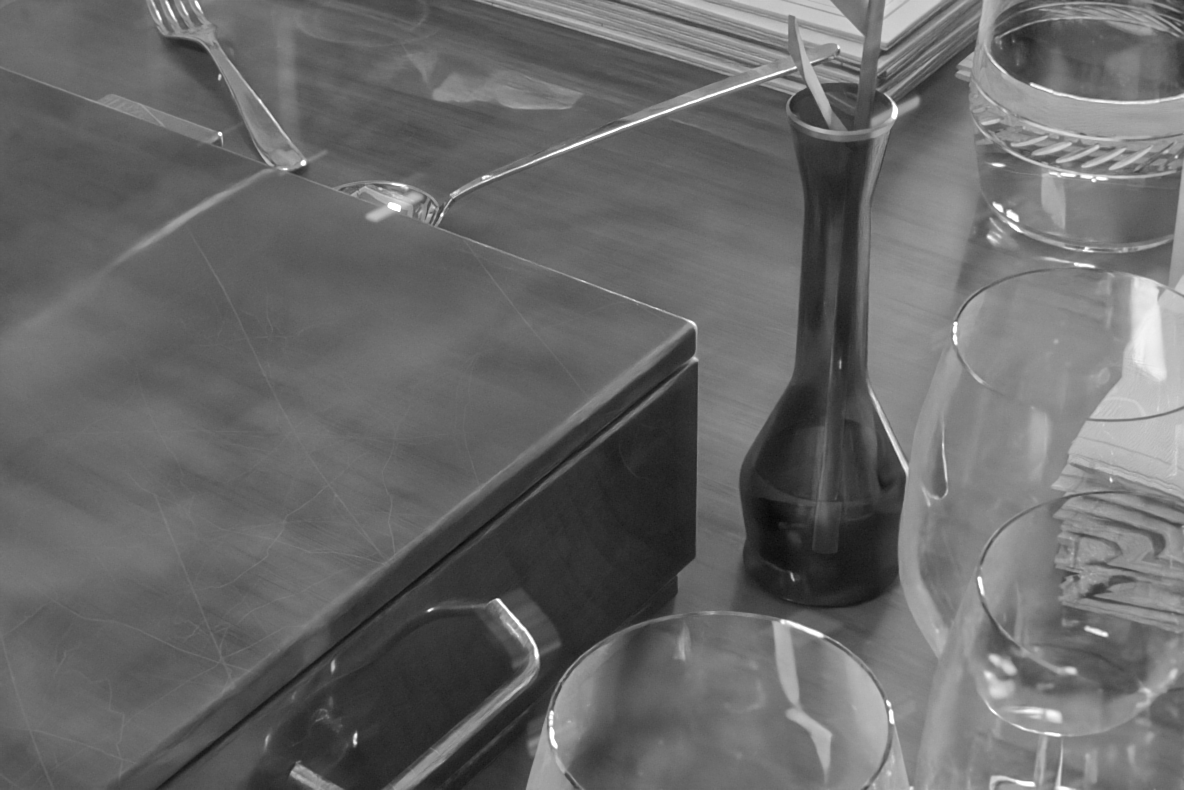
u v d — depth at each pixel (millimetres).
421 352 795
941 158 1104
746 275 1025
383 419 765
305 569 705
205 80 1178
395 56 1194
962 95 1153
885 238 1048
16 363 794
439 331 805
